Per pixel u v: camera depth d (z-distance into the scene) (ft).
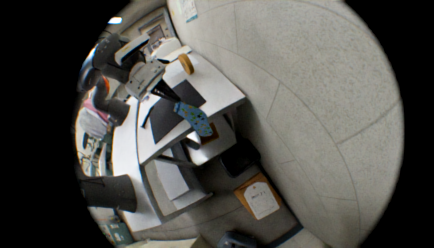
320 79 0.372
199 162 3.023
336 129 0.413
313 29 0.189
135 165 0.973
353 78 0.173
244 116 2.060
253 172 3.469
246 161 3.639
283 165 1.506
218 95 1.333
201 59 1.944
